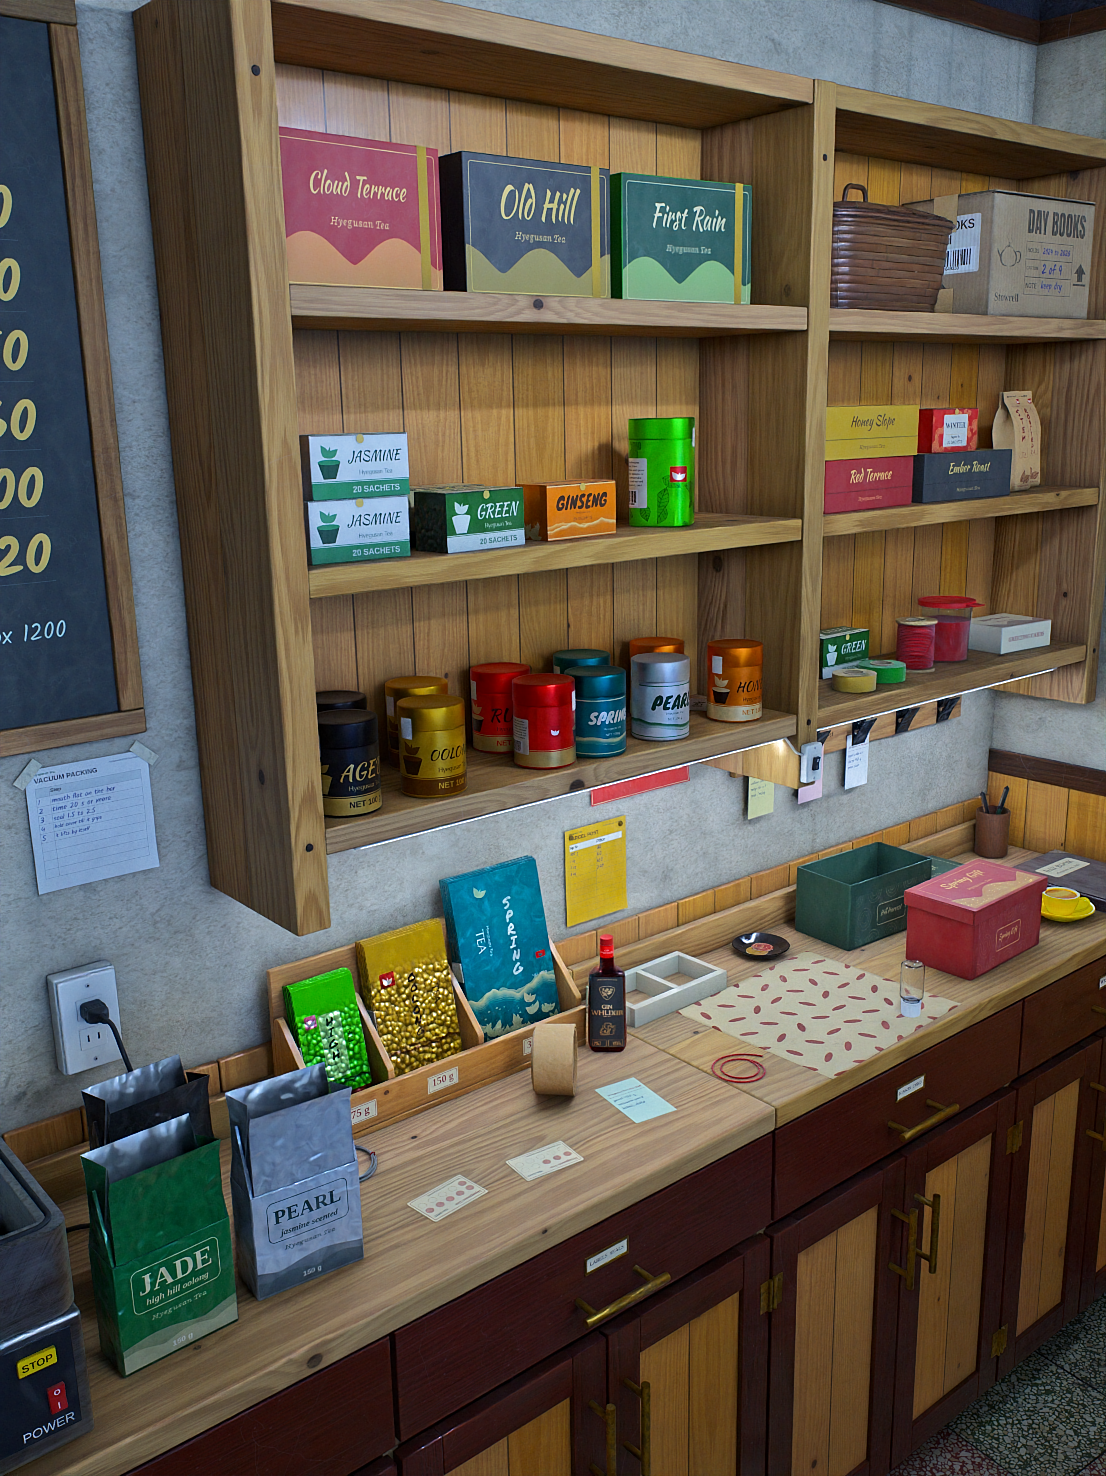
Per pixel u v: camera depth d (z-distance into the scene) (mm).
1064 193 2451
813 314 1900
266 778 1522
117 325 1503
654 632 2118
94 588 1528
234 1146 1414
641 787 2173
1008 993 2150
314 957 1775
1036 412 2526
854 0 2170
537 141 1808
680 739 1909
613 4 1863
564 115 1829
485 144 1757
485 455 1846
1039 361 2545
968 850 2791
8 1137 1581
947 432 2228
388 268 1557
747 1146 1777
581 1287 1612
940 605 2385
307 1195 1435
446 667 1868
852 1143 1938
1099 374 2459
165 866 1660
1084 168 2404
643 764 1847
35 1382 1182
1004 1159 2246
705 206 1852
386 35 1452
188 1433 1281
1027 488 2445
